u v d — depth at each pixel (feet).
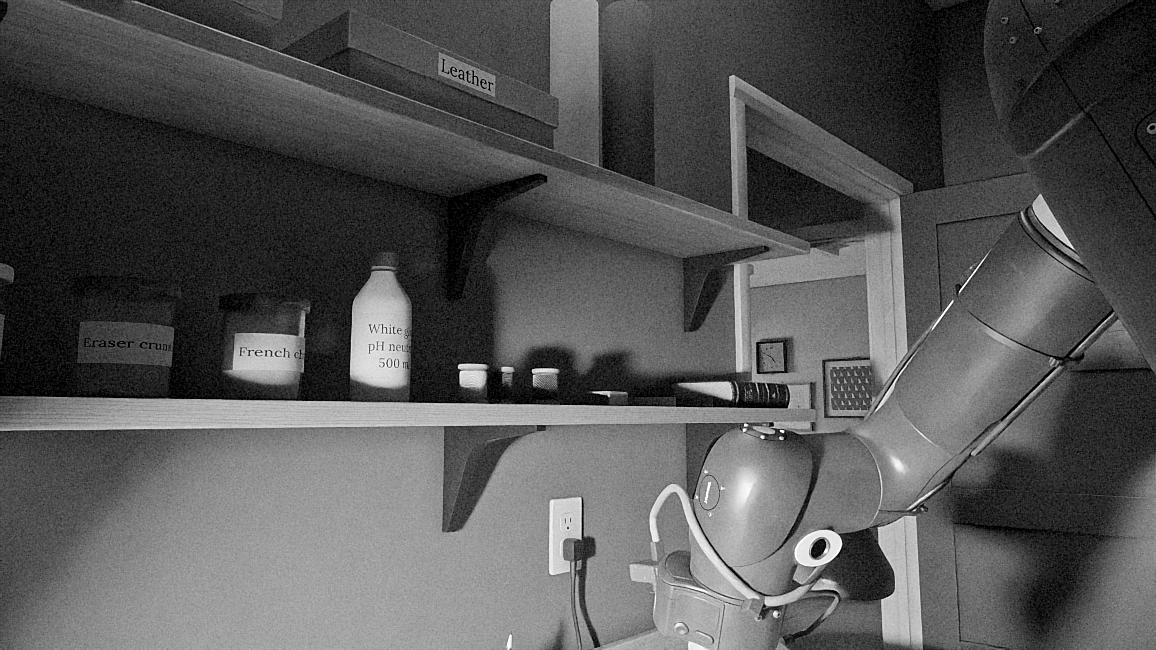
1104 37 1.130
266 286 3.069
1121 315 1.137
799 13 6.890
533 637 3.955
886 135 8.222
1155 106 1.066
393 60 2.776
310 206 3.238
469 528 3.712
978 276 1.921
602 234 4.539
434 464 3.592
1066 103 1.165
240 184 3.025
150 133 2.797
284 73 2.441
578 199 3.806
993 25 1.334
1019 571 7.307
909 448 2.147
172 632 2.714
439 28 3.830
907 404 2.114
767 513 2.001
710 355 5.378
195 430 2.827
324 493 3.178
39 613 2.437
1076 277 1.711
